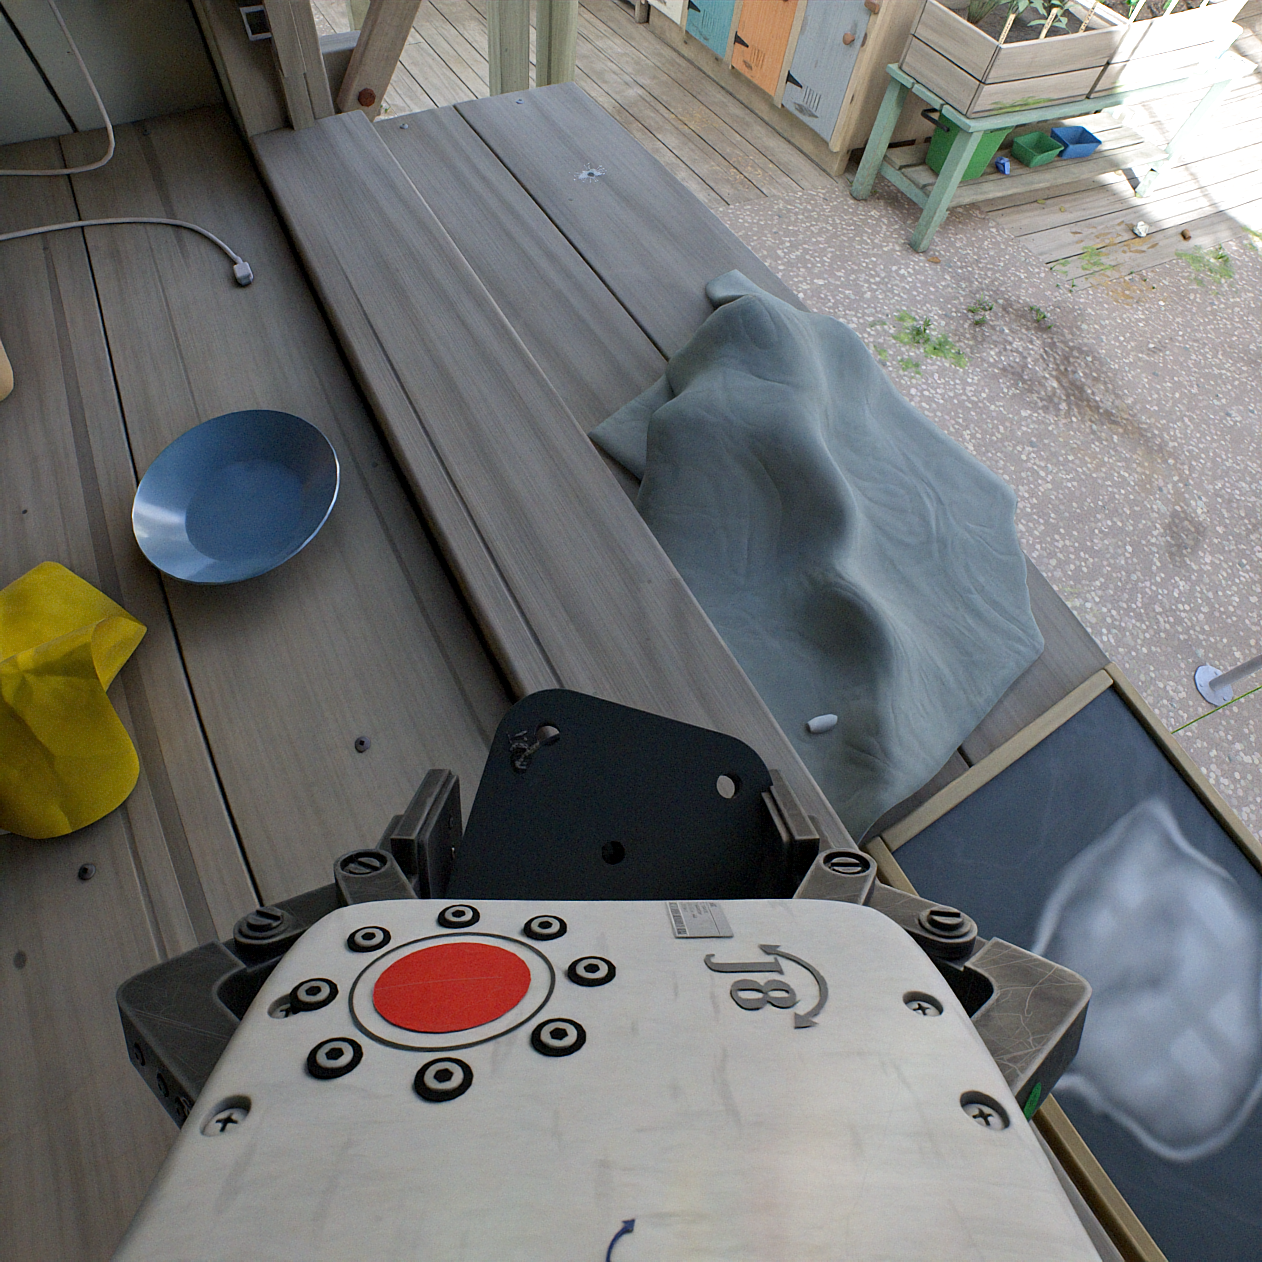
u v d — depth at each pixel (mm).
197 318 496
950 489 478
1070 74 1757
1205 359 2035
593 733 175
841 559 418
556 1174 63
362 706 376
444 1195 61
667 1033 83
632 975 95
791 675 402
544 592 391
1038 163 2146
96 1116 278
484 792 169
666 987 93
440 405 444
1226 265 2307
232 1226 59
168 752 354
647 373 505
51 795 308
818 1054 80
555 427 443
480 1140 67
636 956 100
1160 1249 288
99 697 300
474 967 96
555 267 551
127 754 328
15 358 467
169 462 413
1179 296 2179
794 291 1939
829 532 428
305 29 534
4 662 288
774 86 2230
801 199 2166
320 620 396
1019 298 2053
